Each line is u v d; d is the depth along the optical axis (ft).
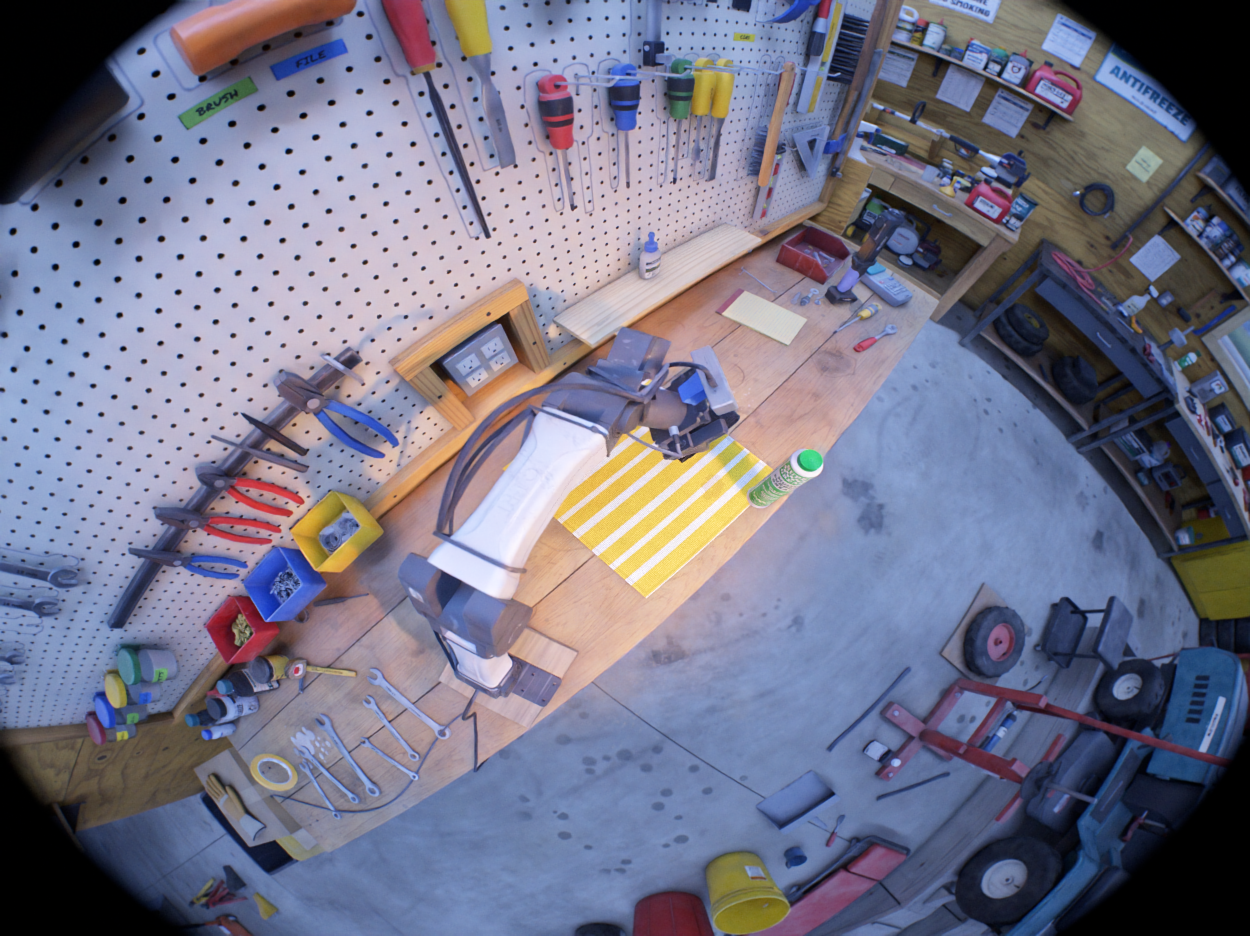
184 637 1.295
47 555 0.487
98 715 0.689
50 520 0.485
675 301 3.009
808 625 4.685
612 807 3.779
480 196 1.107
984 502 5.186
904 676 4.260
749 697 4.358
